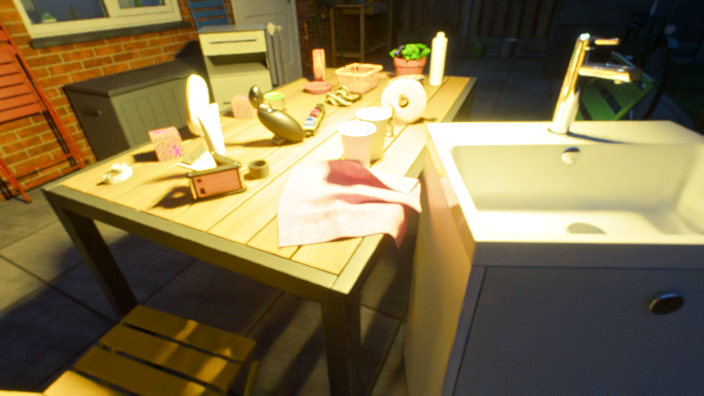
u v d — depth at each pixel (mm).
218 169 694
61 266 1633
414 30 6324
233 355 707
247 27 2349
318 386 1104
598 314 456
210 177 698
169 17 2919
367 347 1217
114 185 785
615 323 464
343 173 783
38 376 1165
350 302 510
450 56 5823
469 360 529
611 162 633
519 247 402
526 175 654
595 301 443
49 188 782
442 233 584
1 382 1150
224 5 3302
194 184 701
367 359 1178
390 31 5840
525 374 541
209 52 2258
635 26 3237
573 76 602
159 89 2366
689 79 4067
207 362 696
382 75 1598
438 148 624
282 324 1311
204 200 710
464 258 451
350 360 580
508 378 549
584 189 659
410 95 1005
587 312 455
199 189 702
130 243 1764
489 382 559
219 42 2219
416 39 6393
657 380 529
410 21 6292
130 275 1566
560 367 525
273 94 1383
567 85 615
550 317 465
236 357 703
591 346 493
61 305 1427
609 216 630
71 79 2351
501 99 3665
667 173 635
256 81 2423
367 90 1371
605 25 3790
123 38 2590
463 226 453
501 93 3853
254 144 963
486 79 4410
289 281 535
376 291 1437
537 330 481
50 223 1944
